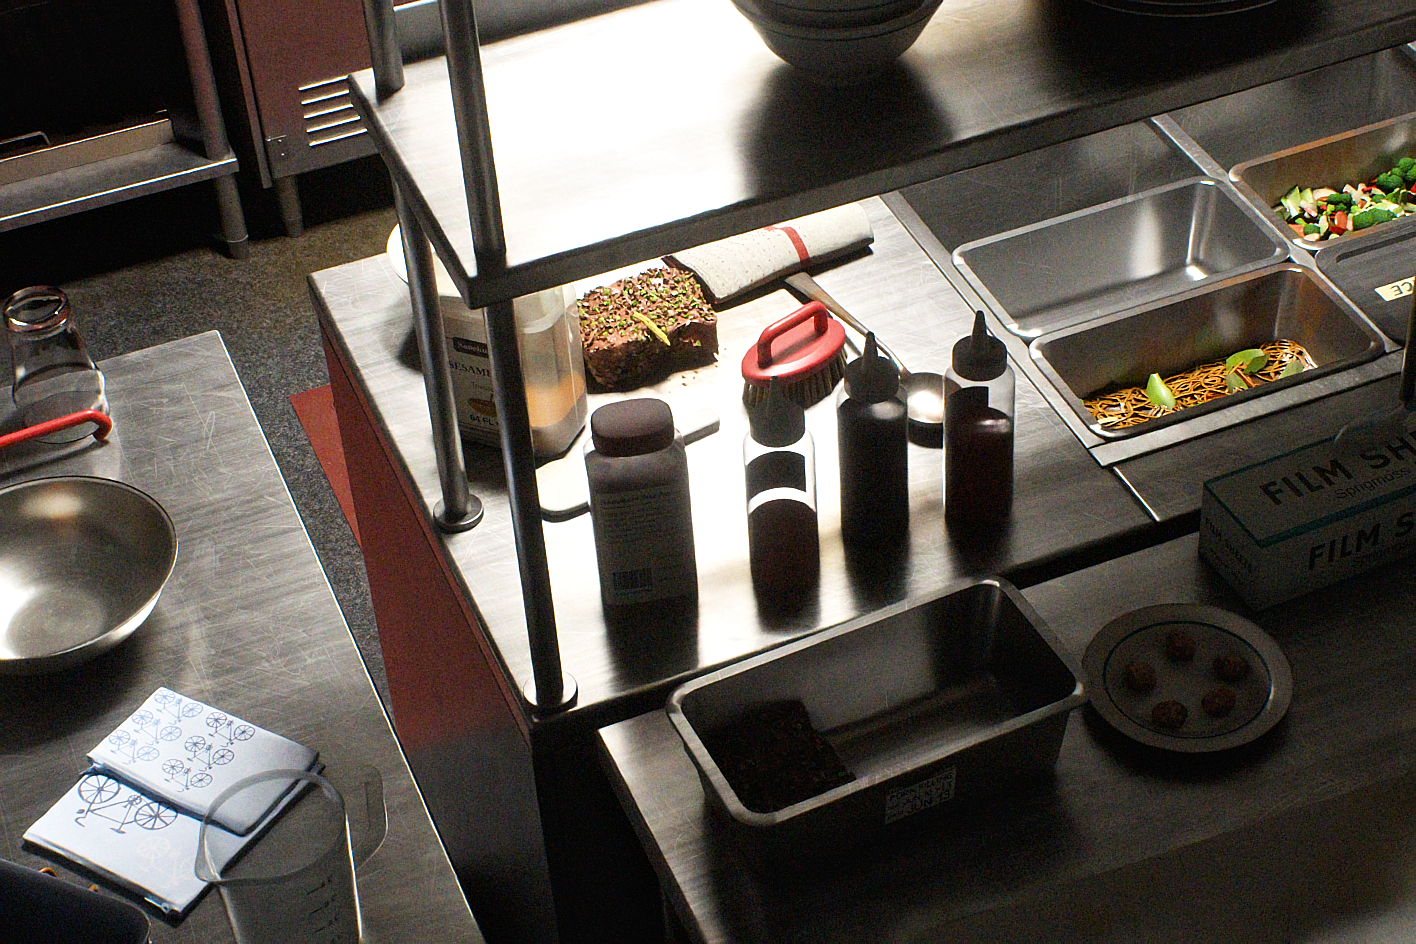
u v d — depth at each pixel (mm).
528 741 2328
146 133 4331
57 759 2362
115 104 4384
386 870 2240
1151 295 2710
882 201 2876
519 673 2353
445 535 2500
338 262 4417
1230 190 2843
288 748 2329
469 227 2052
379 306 2782
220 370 2780
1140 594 2385
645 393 2646
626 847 2443
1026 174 3007
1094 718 2271
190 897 2215
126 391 2762
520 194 2083
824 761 2181
